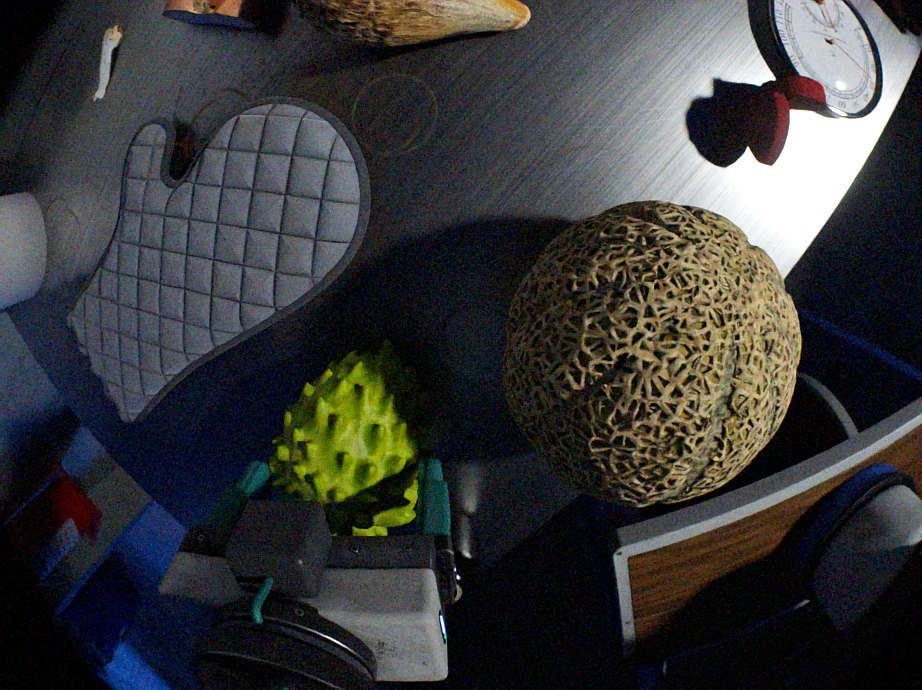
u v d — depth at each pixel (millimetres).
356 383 258
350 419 247
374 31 215
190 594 131
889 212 1073
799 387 758
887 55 239
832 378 1212
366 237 298
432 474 243
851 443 379
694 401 160
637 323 167
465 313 308
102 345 294
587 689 1613
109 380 302
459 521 330
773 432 187
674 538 382
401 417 261
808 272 1138
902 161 1024
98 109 272
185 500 359
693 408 161
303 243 272
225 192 264
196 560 150
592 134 278
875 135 261
